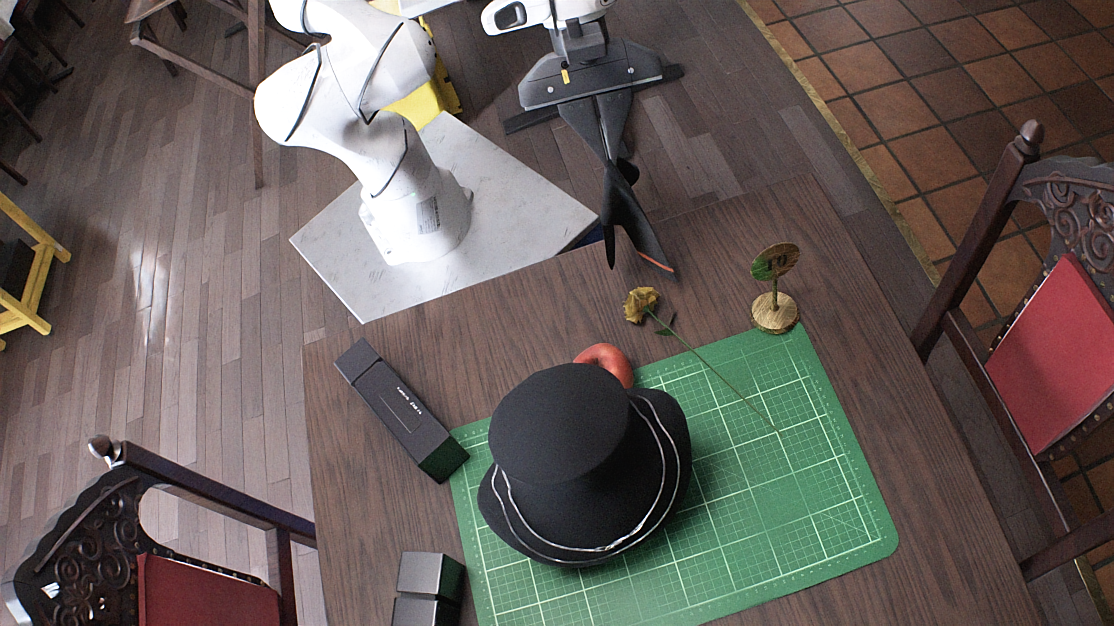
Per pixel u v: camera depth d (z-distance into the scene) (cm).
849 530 69.2
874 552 67.4
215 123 261.4
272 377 192.2
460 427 85.8
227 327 205.6
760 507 72.8
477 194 120.3
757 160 189.1
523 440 59.0
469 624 74.2
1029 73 182.8
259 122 89.1
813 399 77.0
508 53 235.9
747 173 187.7
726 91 204.2
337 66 85.5
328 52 86.1
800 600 67.4
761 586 68.8
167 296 219.6
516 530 63.7
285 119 87.2
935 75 190.1
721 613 68.5
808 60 203.5
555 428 58.9
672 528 74.0
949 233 164.5
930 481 69.5
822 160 184.1
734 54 211.4
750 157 190.1
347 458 87.7
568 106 70.3
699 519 73.8
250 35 184.8
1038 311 73.7
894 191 174.2
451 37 248.6
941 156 175.9
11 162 304.6
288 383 189.8
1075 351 68.3
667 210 187.8
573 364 61.4
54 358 221.3
